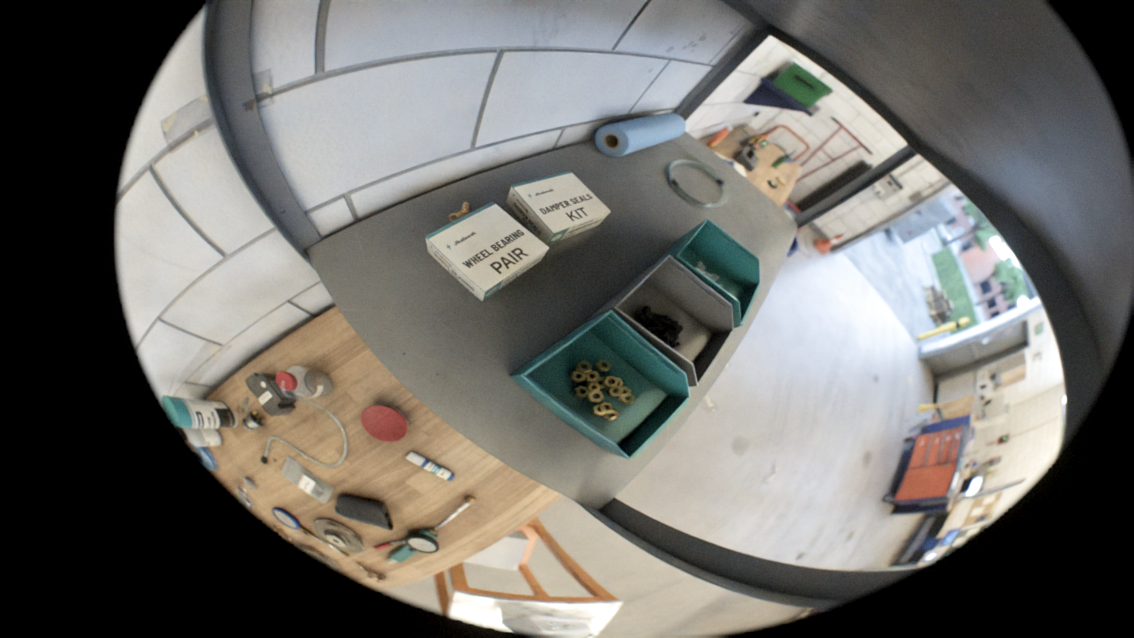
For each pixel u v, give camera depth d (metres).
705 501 1.066
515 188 0.427
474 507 0.281
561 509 0.829
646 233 0.557
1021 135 0.064
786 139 3.109
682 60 0.589
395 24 0.150
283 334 0.320
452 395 0.268
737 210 0.750
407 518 0.193
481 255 0.344
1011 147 0.086
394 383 0.391
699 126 1.270
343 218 0.310
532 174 0.524
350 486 0.187
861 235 3.127
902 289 4.335
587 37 0.340
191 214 0.079
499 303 0.366
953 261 6.814
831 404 1.917
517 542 0.464
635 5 0.317
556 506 0.835
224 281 0.152
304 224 0.241
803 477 1.346
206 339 0.120
